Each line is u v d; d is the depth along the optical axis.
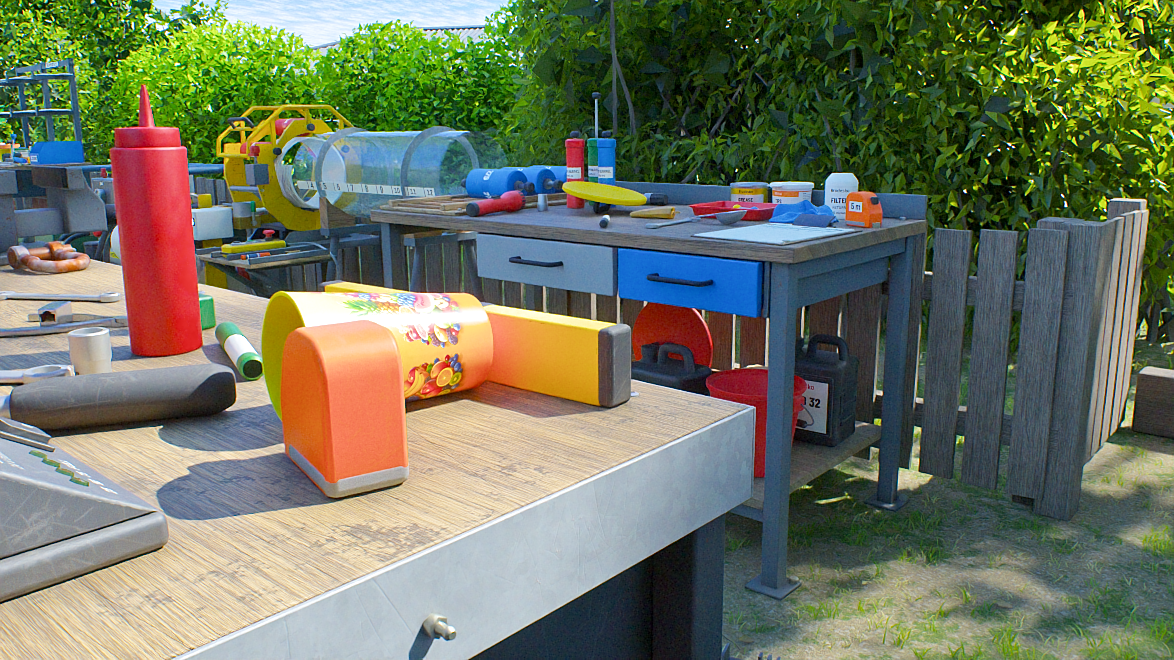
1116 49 3.381
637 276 2.014
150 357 0.712
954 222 3.532
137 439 0.523
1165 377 2.808
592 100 4.907
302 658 0.344
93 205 1.320
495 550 0.416
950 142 3.760
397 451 0.447
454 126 8.589
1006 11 3.947
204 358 0.708
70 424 0.532
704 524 0.550
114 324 0.822
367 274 4.013
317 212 3.657
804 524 2.220
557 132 4.710
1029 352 2.232
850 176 2.249
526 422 0.549
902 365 2.290
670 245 1.941
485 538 0.410
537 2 5.706
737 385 2.176
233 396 0.564
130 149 0.678
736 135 4.424
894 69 3.758
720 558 0.593
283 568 0.369
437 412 0.569
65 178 1.267
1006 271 2.235
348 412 0.429
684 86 4.765
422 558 0.383
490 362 0.595
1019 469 2.294
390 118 8.567
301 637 0.343
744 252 1.823
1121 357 2.699
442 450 0.503
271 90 8.830
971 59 3.508
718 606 0.599
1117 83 3.335
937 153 3.758
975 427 2.349
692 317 2.548
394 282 2.652
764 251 1.793
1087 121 3.277
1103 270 2.168
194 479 0.463
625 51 4.893
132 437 0.527
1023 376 2.251
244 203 3.349
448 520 0.413
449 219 2.401
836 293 2.055
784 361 1.827
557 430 0.534
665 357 2.194
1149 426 2.857
